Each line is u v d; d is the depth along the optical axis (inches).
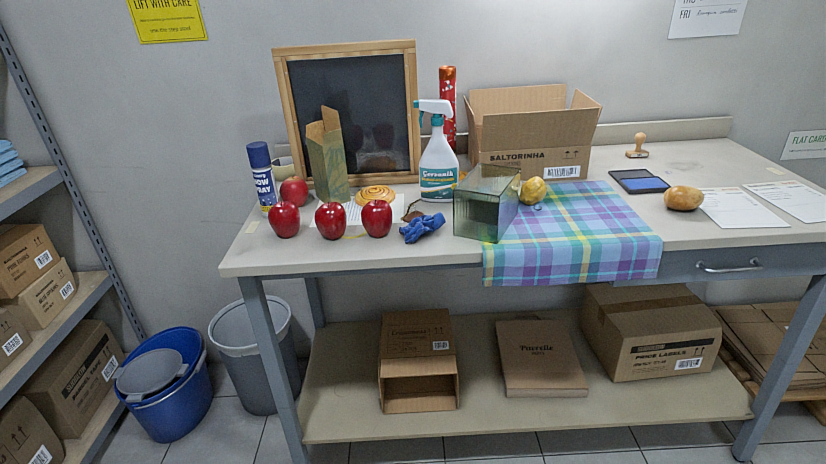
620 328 57.78
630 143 60.23
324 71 48.39
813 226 40.57
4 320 52.17
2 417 52.08
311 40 53.74
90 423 64.99
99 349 68.37
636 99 58.13
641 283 44.11
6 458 51.80
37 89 55.80
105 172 61.34
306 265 40.26
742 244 40.24
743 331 67.03
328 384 62.64
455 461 61.10
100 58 54.20
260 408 67.97
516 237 41.73
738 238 39.92
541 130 48.27
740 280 72.98
